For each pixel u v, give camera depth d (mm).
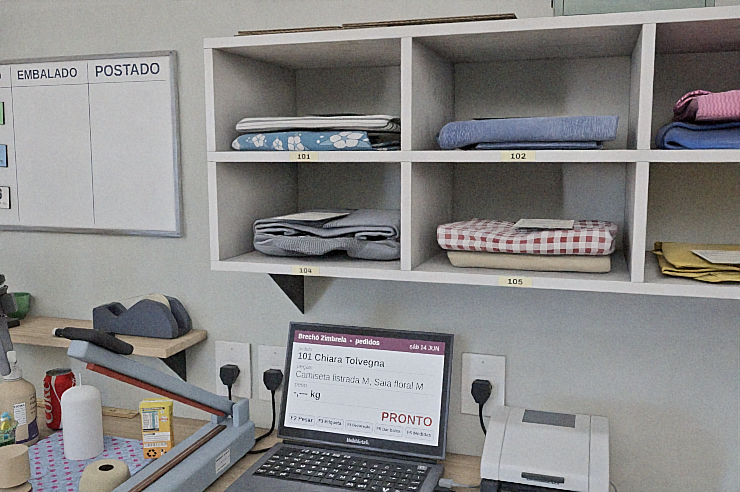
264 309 1431
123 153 1476
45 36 1516
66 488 1190
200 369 1498
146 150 1457
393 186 1313
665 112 1151
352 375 1315
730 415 1178
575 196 1212
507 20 910
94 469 1130
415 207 1006
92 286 1560
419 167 1020
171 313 1412
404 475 1192
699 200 1152
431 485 1161
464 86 1248
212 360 1485
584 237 931
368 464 1234
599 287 915
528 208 1240
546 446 1036
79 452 1295
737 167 1128
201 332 1456
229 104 1103
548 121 929
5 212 1595
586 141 934
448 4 1239
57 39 1507
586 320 1232
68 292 1583
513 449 1039
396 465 1232
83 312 1577
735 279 875
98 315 1448
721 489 1197
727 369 1170
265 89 1220
